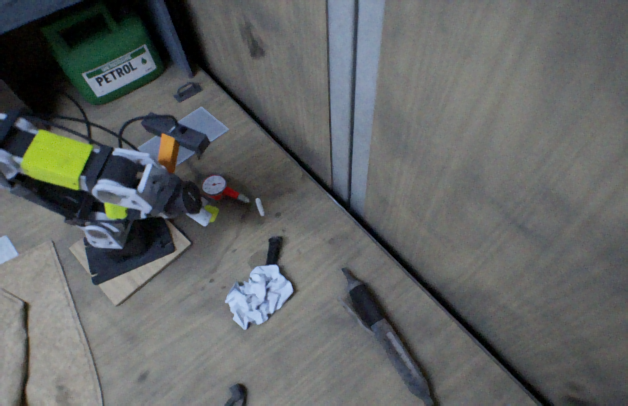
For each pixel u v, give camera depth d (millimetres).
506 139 470
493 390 728
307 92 813
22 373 751
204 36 1119
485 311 754
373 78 617
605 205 415
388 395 729
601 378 590
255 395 736
